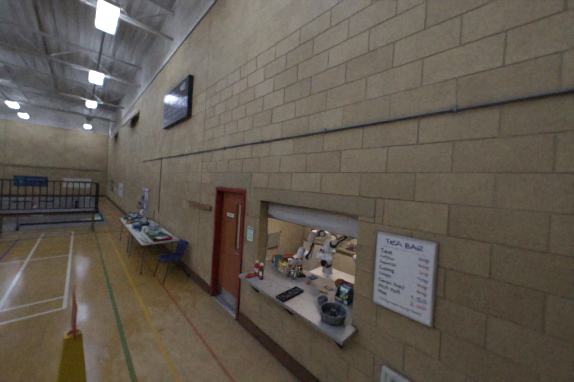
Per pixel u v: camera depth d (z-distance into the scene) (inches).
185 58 222.78
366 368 74.78
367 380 74.35
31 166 679.58
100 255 225.62
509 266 51.14
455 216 58.80
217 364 100.64
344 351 81.01
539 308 47.60
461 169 58.28
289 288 104.65
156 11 267.64
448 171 60.30
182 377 93.01
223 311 141.73
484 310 53.94
